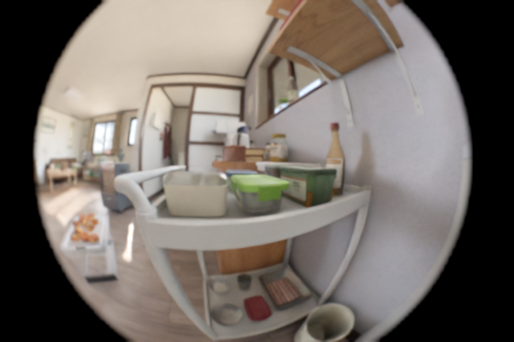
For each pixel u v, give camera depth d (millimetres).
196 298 373
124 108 2180
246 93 1851
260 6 554
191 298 362
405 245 101
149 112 1632
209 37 950
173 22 574
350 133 349
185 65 1399
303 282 430
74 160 1173
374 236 216
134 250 564
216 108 1837
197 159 1768
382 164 235
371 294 109
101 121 1987
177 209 171
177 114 2943
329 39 192
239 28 860
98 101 1252
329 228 408
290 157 727
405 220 131
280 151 651
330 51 238
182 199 173
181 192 172
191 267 635
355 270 228
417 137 118
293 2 208
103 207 917
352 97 318
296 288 407
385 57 139
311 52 267
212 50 1191
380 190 234
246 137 956
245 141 946
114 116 2197
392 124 193
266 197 193
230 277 508
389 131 206
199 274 585
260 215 208
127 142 2486
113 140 2175
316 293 340
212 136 1831
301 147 629
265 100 1398
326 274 343
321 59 286
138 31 451
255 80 1409
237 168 562
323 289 317
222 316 230
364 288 151
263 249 608
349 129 352
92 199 916
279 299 344
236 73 1775
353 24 106
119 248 478
